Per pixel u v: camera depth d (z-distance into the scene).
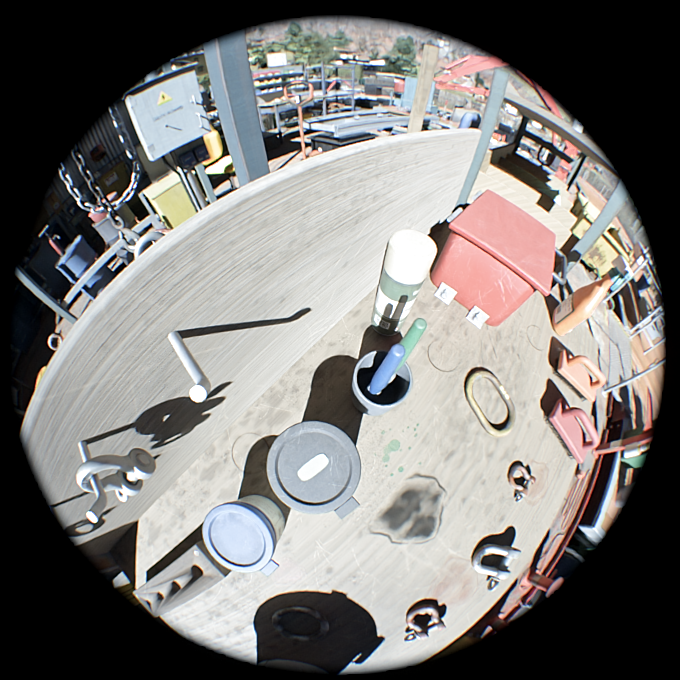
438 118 2.322
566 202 0.501
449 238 0.364
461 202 0.543
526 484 0.269
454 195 0.470
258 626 0.177
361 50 38.128
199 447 0.301
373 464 0.319
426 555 0.247
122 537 0.223
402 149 0.208
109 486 0.117
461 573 0.222
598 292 0.277
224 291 0.174
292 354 0.362
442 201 0.432
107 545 0.183
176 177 1.390
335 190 0.189
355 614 0.200
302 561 0.250
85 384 0.101
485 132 0.331
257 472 0.314
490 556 0.228
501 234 0.317
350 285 0.363
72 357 0.085
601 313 1.488
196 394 0.113
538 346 0.400
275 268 0.205
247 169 0.359
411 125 0.267
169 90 0.455
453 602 0.192
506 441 0.320
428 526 0.269
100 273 1.290
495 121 0.288
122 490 0.130
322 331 0.398
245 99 0.235
